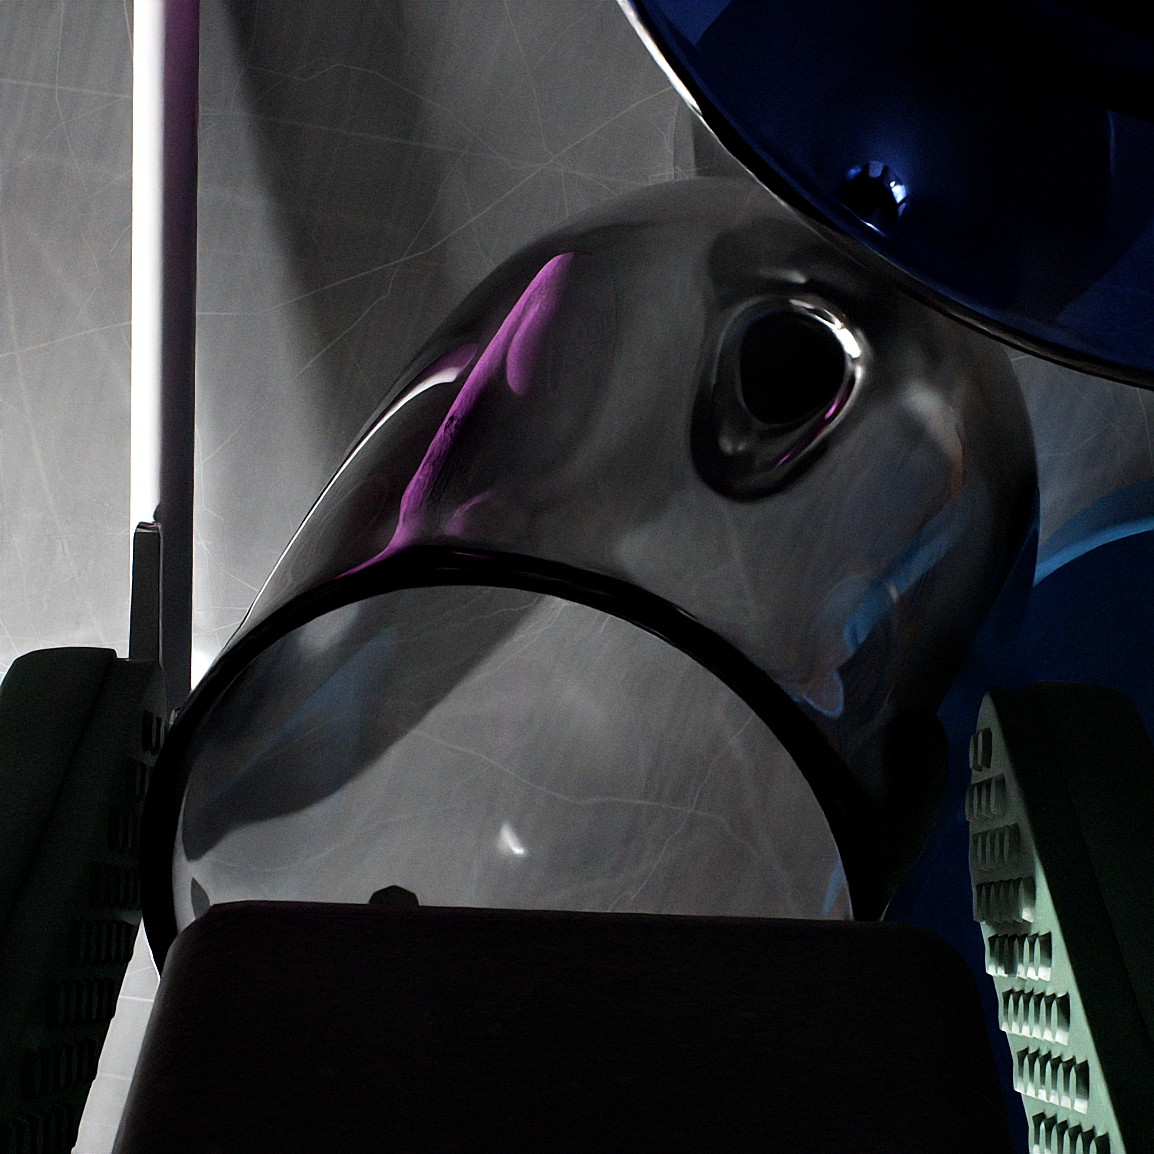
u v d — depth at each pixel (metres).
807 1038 0.118
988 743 0.235
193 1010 0.118
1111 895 0.204
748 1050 0.117
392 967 0.122
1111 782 0.222
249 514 0.457
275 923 0.125
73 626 0.469
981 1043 0.119
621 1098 0.113
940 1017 0.120
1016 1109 0.428
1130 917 0.201
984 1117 0.113
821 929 0.126
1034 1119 0.204
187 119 0.427
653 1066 0.115
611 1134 0.111
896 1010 0.120
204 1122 0.110
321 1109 0.111
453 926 0.125
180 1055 0.115
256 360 0.448
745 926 0.126
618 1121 0.111
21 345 0.455
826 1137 0.111
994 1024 0.437
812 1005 0.120
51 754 0.220
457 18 0.424
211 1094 0.112
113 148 0.441
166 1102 0.112
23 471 0.462
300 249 0.440
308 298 0.443
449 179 0.432
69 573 0.466
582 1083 0.114
